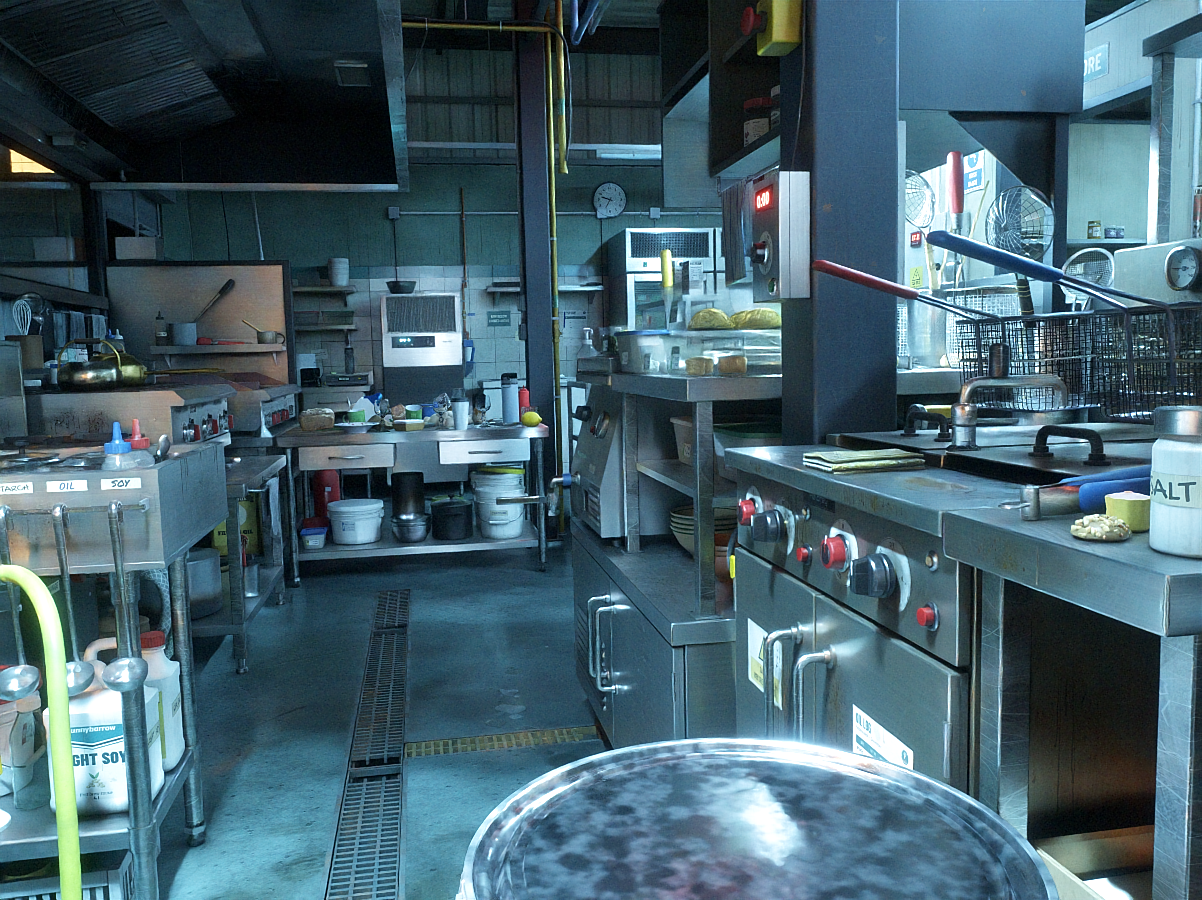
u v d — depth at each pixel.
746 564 1.379
